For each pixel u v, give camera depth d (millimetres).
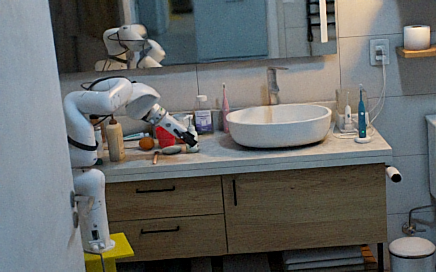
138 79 3902
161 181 3543
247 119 3802
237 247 3637
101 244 3130
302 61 3904
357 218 3619
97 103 3009
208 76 3909
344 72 3925
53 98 2282
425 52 3739
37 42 2145
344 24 3862
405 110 3986
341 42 3885
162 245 3623
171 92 3924
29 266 1887
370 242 3652
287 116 3826
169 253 3635
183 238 3617
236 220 3603
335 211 3606
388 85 3949
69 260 2317
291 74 3919
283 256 3838
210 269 3871
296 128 3533
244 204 3584
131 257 3634
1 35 1810
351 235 3640
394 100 3970
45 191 2101
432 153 3935
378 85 3947
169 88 3918
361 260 3771
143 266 3854
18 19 1969
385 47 3890
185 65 3891
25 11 2043
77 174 3084
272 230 3621
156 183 3544
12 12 1919
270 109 3821
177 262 3914
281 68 3782
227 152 3612
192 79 3910
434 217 4142
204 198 3570
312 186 3571
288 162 3513
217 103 3946
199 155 3597
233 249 3639
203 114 3865
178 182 3546
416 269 3798
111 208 3569
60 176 2290
